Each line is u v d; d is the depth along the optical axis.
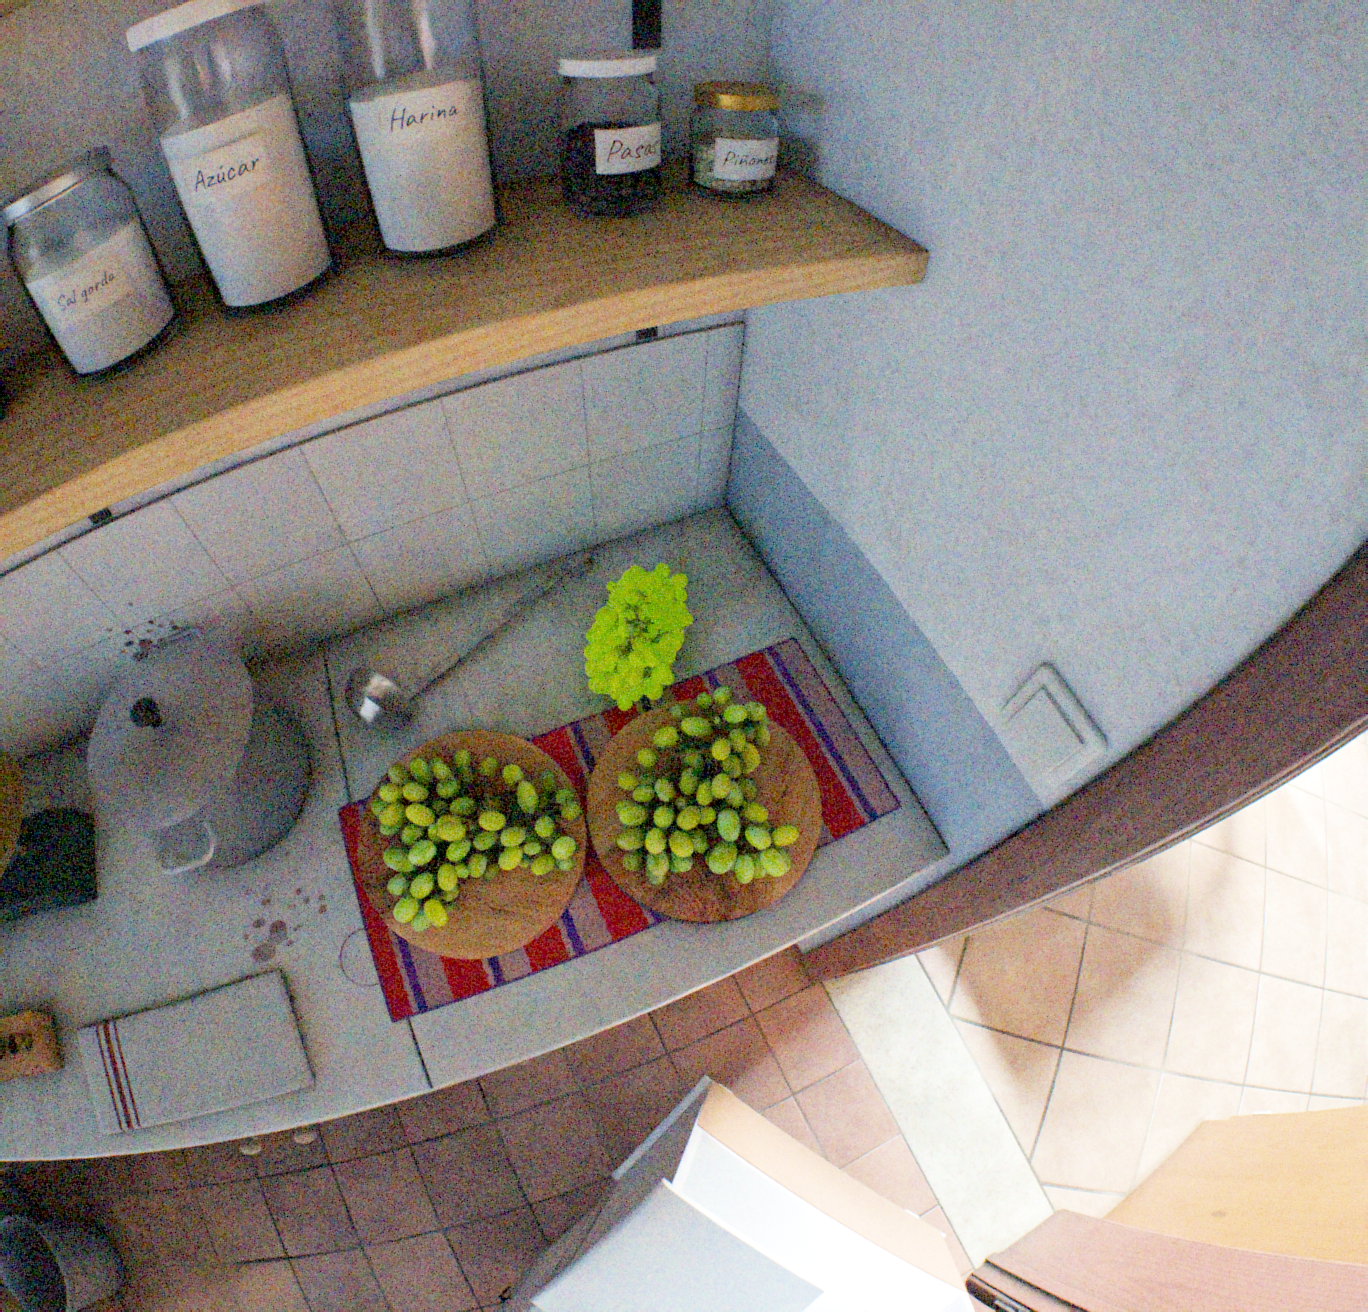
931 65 0.326
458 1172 1.069
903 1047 1.231
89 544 0.530
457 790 0.636
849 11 0.357
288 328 0.345
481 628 0.821
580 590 0.856
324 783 0.696
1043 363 0.365
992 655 0.514
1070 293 0.323
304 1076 0.502
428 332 0.332
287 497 0.619
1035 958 1.326
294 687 0.766
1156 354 0.286
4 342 0.352
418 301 0.354
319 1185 1.012
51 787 0.662
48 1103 0.431
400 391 0.342
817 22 0.390
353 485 0.649
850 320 0.533
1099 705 0.412
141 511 0.539
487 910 0.605
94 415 0.308
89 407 0.313
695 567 0.880
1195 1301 0.424
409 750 0.724
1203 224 0.225
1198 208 0.223
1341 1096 0.937
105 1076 0.460
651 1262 0.604
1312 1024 1.094
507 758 0.699
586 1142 1.124
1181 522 0.308
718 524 0.925
